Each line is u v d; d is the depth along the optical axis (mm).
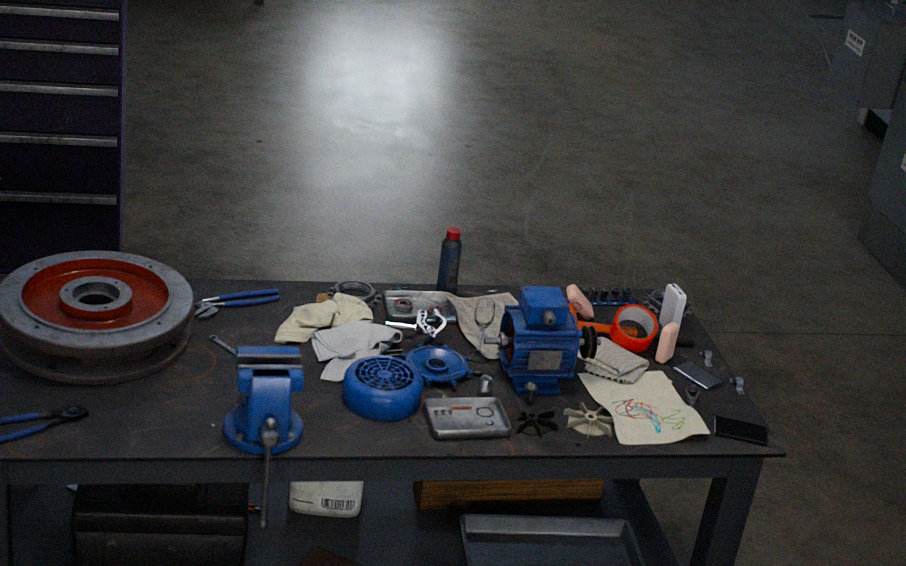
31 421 2662
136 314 2931
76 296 2957
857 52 5776
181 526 3055
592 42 8176
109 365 2839
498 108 6970
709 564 3063
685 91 7589
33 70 4205
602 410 2950
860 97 5759
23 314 2829
